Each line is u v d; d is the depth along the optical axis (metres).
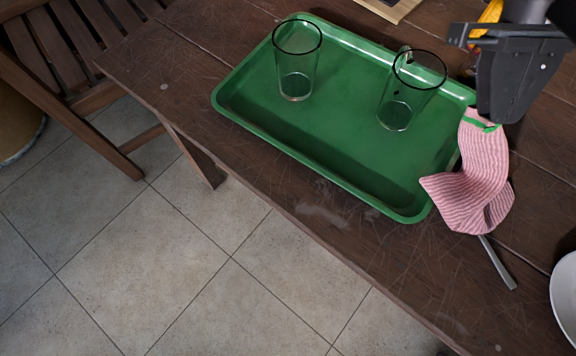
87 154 1.095
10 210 1.013
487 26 0.258
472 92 0.436
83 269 0.931
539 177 0.404
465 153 0.383
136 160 1.081
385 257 0.367
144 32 0.530
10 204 1.022
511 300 0.344
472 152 0.369
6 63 0.541
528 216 0.383
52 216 1.002
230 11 0.546
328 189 0.404
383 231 0.380
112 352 0.838
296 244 0.950
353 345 0.834
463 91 0.442
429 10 0.538
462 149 0.382
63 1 0.807
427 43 0.506
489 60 0.295
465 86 0.440
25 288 0.911
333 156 0.419
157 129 0.928
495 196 0.358
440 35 0.513
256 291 0.896
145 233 0.973
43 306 0.890
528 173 0.407
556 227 0.376
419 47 0.503
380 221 0.385
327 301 0.881
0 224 0.994
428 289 0.351
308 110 0.451
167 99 0.469
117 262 0.937
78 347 0.845
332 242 0.375
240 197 1.016
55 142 1.118
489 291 0.349
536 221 0.380
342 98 0.459
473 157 0.375
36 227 0.988
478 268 0.359
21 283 0.917
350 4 0.548
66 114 0.690
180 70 0.492
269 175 0.414
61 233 0.978
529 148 0.422
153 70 0.494
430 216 0.386
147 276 0.919
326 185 0.406
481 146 0.347
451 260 0.364
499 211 0.381
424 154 0.418
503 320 0.336
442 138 0.428
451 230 0.378
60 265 0.937
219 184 1.031
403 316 0.861
